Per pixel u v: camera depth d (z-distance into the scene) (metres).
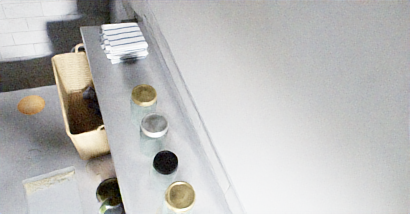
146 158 0.892
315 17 0.426
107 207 1.116
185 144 0.947
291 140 0.524
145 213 0.795
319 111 0.451
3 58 2.037
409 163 0.339
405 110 0.332
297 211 0.545
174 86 1.045
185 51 0.911
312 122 0.469
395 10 0.323
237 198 0.752
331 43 0.408
